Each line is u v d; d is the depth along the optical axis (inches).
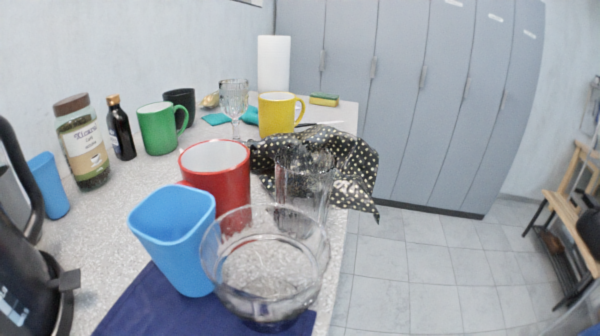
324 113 27.99
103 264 8.20
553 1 28.54
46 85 10.61
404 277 45.42
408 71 47.66
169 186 7.66
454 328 32.20
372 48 47.62
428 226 59.54
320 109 29.37
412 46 44.57
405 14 41.42
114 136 15.19
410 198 63.18
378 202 67.62
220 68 35.63
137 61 19.67
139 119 15.74
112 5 14.07
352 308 39.68
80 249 8.52
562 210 35.47
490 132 47.11
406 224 60.63
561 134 49.06
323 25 47.96
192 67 28.87
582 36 26.86
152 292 7.60
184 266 6.22
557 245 36.08
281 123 19.21
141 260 8.92
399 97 51.25
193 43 27.58
